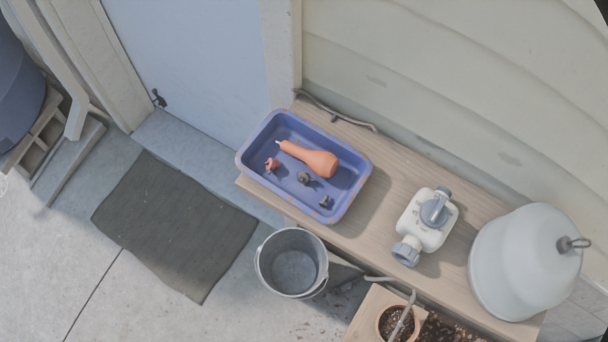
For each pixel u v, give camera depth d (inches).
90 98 71.61
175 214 63.01
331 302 57.03
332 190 23.15
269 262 57.01
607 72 11.26
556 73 13.47
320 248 53.03
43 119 62.42
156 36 46.78
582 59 11.93
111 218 62.76
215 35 39.23
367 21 18.31
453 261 21.19
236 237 61.30
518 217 17.68
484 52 15.68
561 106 14.88
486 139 20.26
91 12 46.02
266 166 23.41
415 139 24.56
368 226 22.22
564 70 13.05
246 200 64.00
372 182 23.37
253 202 63.83
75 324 54.96
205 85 51.37
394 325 44.98
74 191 65.21
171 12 39.76
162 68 54.65
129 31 49.89
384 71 20.95
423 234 19.88
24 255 59.76
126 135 69.94
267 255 54.98
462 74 17.46
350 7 18.17
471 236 21.78
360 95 23.69
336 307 56.69
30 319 54.64
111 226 62.15
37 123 61.34
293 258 59.54
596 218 18.43
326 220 21.19
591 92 12.69
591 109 13.29
